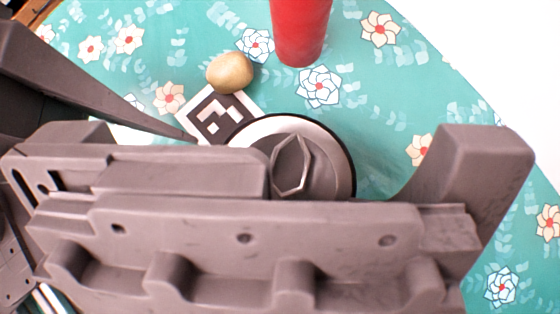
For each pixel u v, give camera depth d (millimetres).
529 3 189
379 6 336
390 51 329
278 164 147
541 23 192
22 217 282
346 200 148
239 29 337
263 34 336
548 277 292
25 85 118
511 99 281
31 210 61
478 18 245
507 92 279
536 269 294
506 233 301
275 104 325
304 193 149
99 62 339
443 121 318
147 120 157
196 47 336
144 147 52
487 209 60
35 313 296
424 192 67
